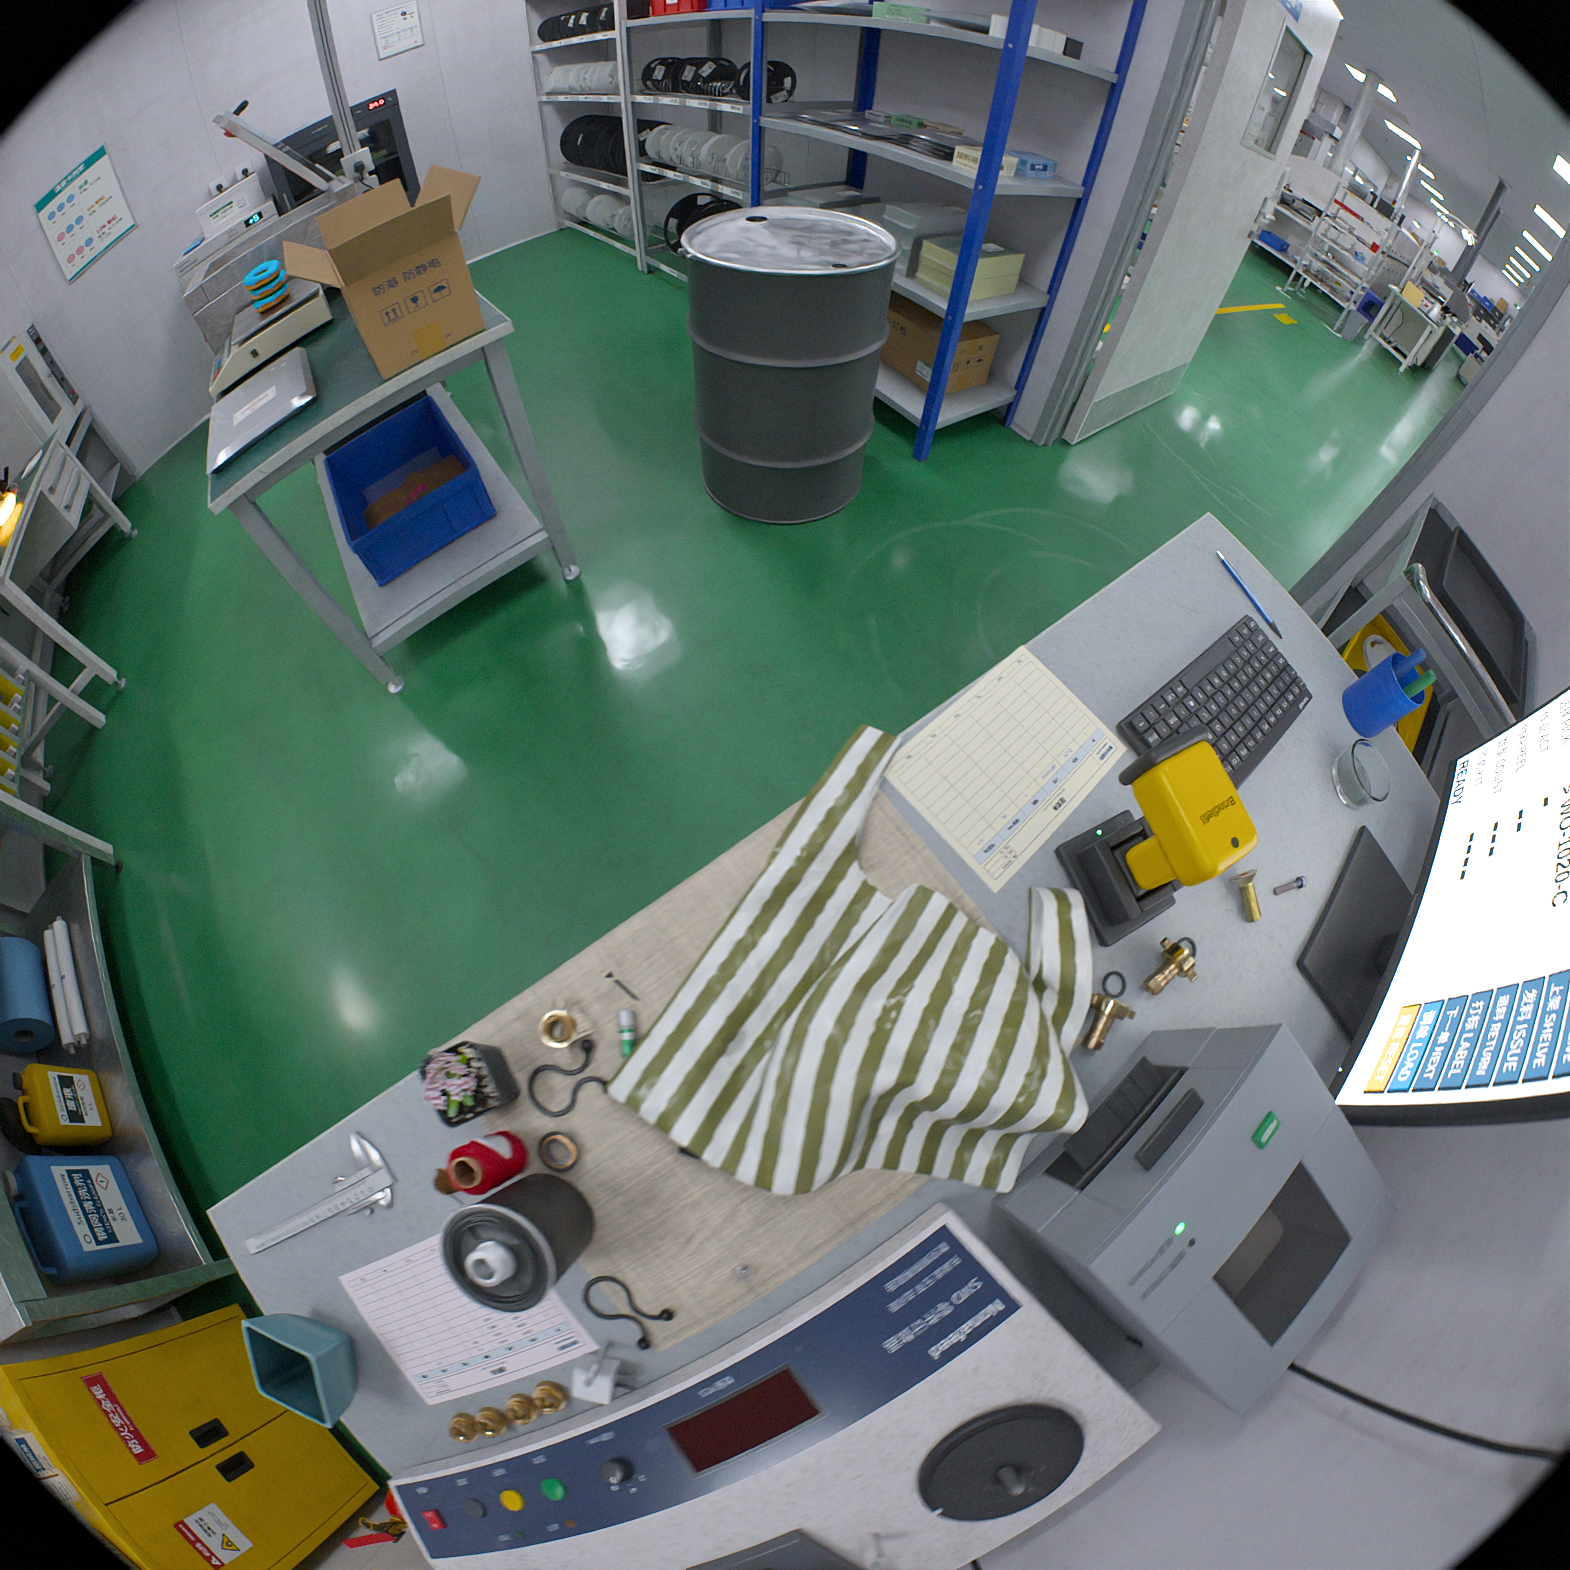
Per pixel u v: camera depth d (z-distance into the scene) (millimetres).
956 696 577
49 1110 558
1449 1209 247
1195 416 2021
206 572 1551
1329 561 1175
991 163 844
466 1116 380
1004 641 1504
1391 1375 157
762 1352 332
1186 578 658
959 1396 284
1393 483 908
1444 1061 256
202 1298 742
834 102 1191
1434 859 426
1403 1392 132
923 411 1577
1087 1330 368
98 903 1106
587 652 1443
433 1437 292
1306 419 2210
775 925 492
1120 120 777
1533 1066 167
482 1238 294
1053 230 1195
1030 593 1567
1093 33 587
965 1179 423
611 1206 406
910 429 1796
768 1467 260
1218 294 1506
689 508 1623
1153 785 386
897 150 979
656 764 1347
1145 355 1588
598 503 1625
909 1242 373
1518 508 607
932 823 531
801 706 1411
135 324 1216
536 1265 290
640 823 1298
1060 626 615
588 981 468
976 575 1577
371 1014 1112
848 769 539
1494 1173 224
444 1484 240
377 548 1199
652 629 1472
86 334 995
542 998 460
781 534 1597
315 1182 382
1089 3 504
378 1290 351
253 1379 579
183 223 1014
